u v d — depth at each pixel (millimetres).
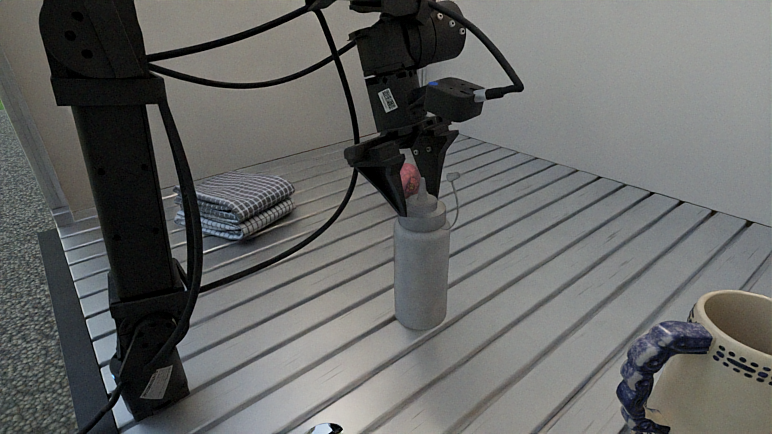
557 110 1014
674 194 877
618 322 568
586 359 514
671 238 747
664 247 722
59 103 317
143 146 359
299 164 1084
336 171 1040
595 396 469
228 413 462
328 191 940
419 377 494
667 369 377
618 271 666
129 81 329
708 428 339
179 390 473
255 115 1046
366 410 458
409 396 474
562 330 556
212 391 483
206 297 628
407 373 499
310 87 1112
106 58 310
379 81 461
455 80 435
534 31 998
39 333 1716
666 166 872
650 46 829
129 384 435
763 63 715
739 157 777
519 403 462
